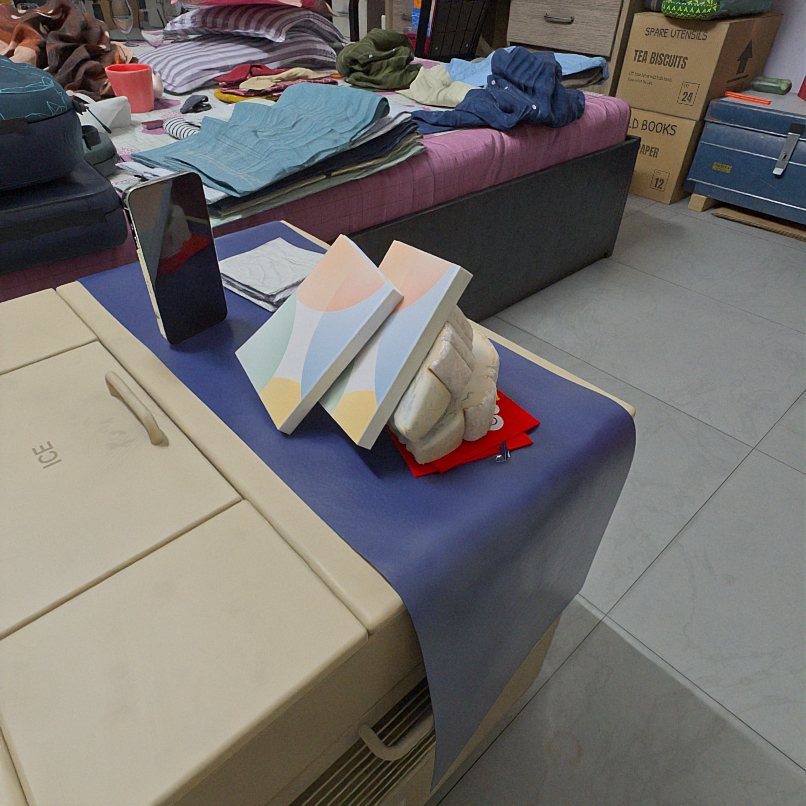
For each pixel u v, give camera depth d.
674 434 1.295
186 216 0.494
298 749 0.338
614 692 0.851
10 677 0.302
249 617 0.330
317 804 0.411
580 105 1.550
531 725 0.814
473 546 0.372
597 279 1.872
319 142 1.004
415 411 0.384
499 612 0.410
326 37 2.165
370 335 0.423
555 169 1.520
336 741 0.377
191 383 0.496
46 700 0.293
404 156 1.188
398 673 0.393
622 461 0.478
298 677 0.305
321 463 0.425
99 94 1.468
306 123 1.039
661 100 2.256
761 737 0.807
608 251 1.975
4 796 0.261
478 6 2.431
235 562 0.359
